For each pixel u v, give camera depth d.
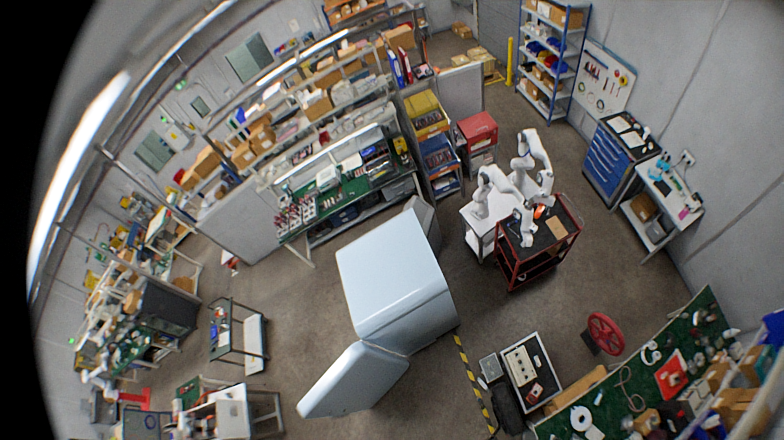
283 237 2.659
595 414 1.626
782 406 0.671
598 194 3.237
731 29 0.934
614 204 3.124
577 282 2.842
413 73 2.426
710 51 1.229
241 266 3.714
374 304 1.702
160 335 2.889
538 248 2.199
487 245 3.000
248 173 2.591
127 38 0.203
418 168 3.731
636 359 1.715
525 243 1.982
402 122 3.035
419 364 2.748
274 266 3.577
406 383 2.683
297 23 4.297
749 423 0.547
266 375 2.896
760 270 1.426
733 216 1.639
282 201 2.772
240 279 3.607
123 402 2.928
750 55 0.887
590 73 2.810
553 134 3.810
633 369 1.691
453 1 5.236
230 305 2.502
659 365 1.651
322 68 2.173
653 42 1.767
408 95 2.758
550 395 2.179
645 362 1.673
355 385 1.806
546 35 2.944
